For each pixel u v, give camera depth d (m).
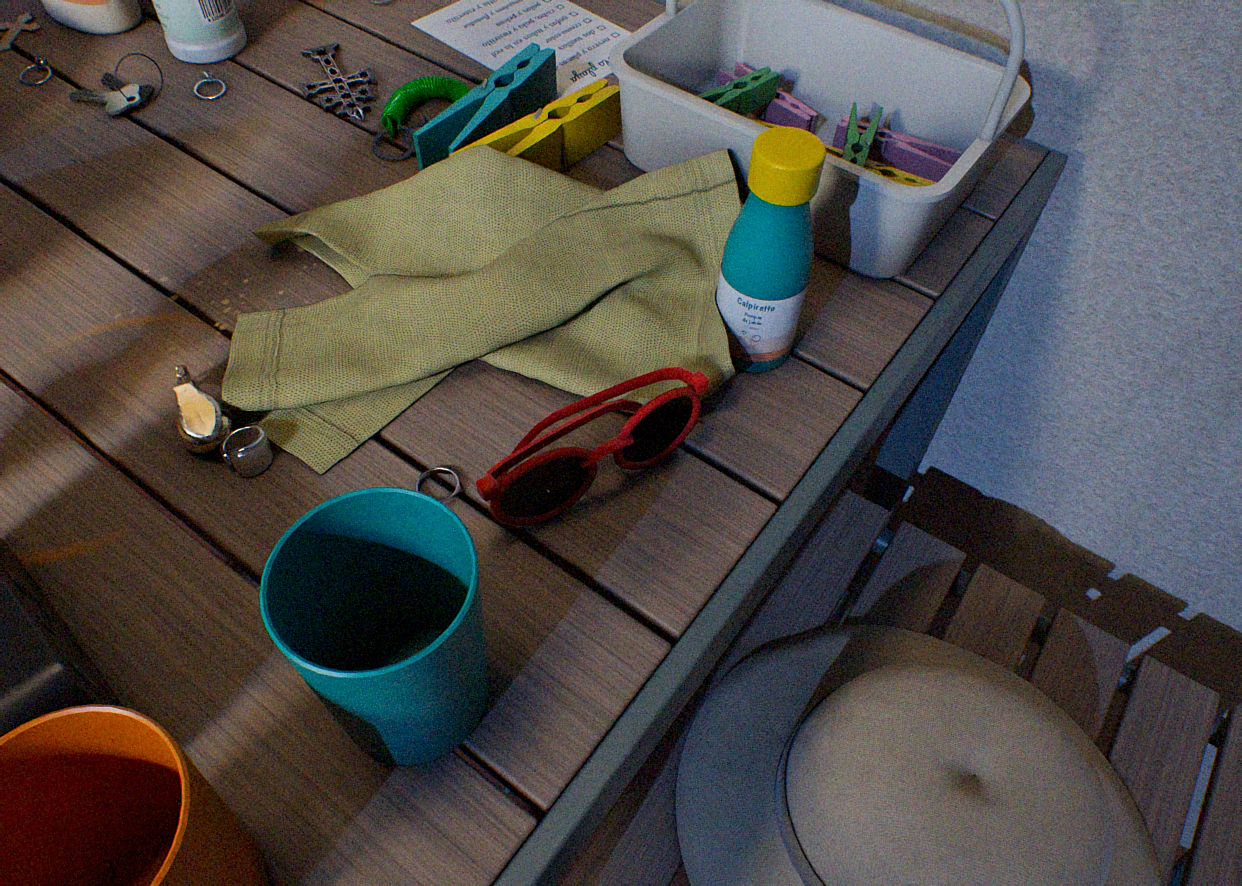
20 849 0.257
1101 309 0.669
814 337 0.466
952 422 0.830
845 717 0.515
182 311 0.464
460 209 0.483
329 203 0.521
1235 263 0.591
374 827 0.315
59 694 0.270
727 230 0.484
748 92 0.541
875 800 0.481
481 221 0.483
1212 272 0.604
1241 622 0.774
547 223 0.486
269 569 0.272
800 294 0.414
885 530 0.732
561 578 0.376
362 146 0.555
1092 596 0.862
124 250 0.491
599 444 0.420
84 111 0.569
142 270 0.484
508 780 0.327
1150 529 0.770
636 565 0.381
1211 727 0.631
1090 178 0.614
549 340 0.452
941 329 0.475
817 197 0.474
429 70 0.609
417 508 0.295
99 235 0.498
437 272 0.479
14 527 0.384
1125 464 0.744
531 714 0.341
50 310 0.462
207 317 0.467
